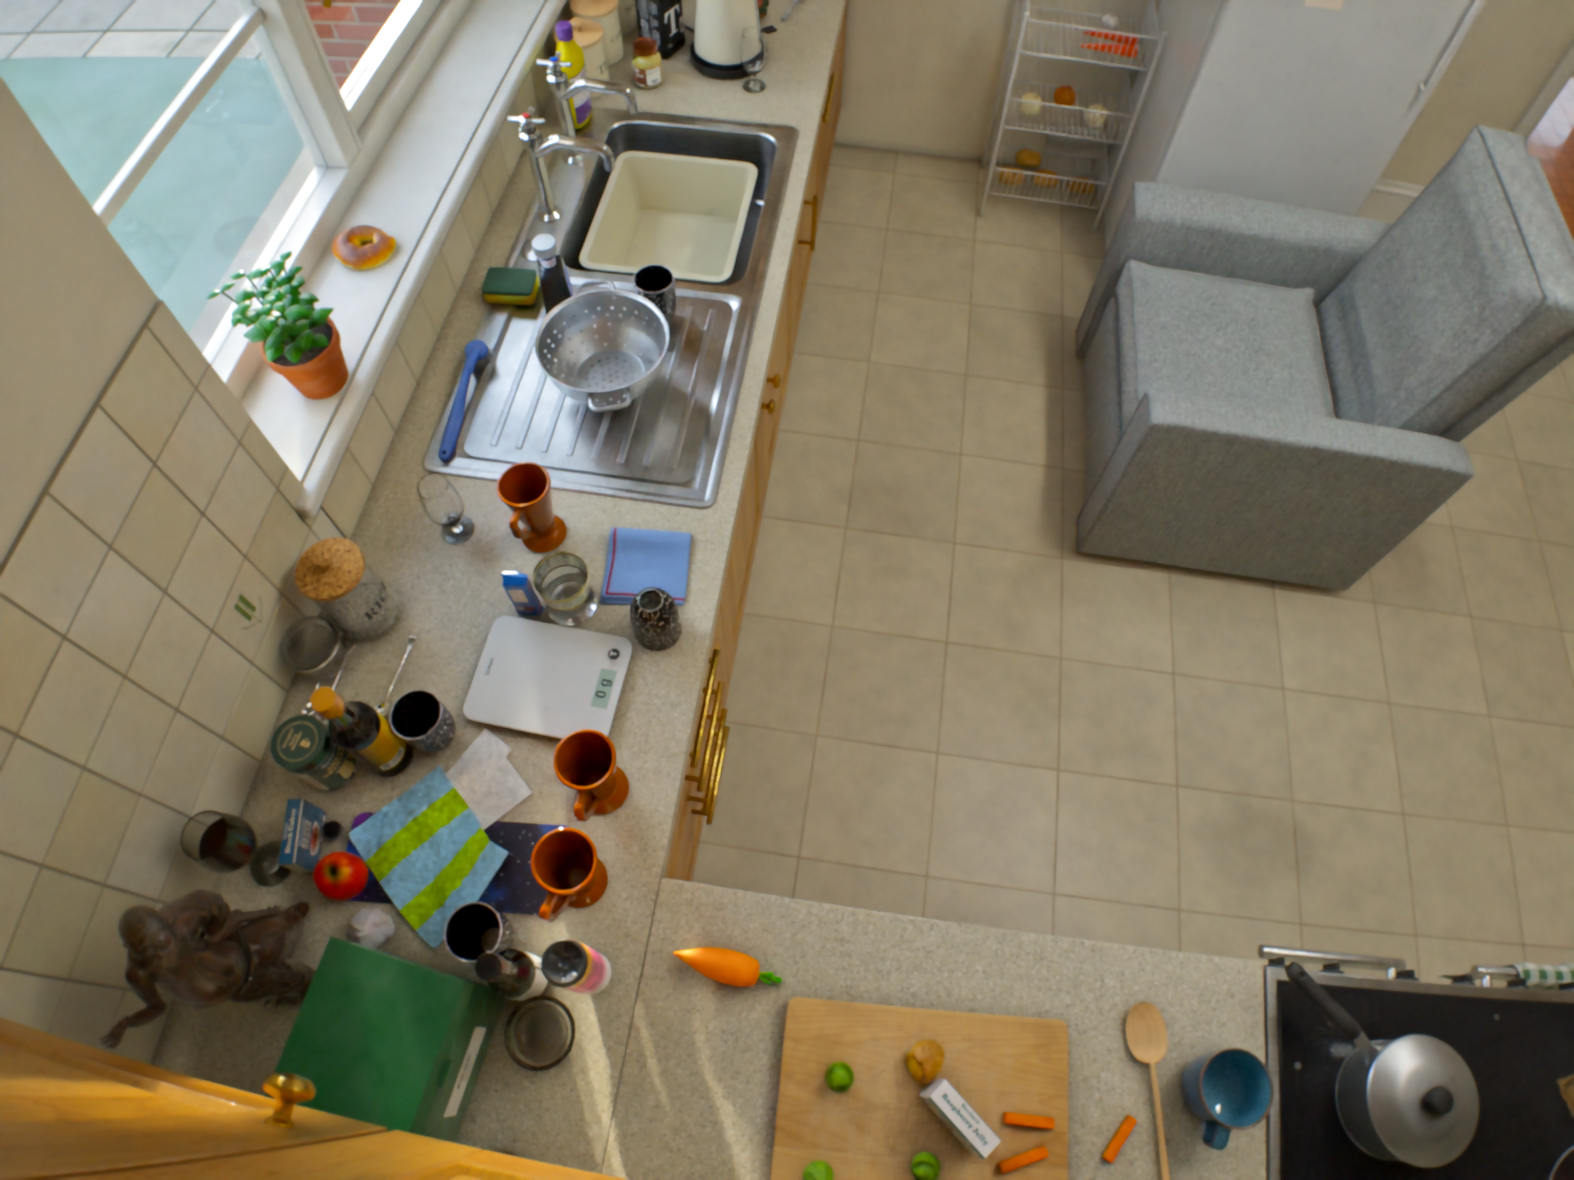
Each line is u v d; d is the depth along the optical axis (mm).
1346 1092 1084
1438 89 2715
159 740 1079
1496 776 2226
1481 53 2577
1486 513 2608
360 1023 974
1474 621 2437
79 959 968
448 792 1270
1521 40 2506
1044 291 2991
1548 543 2562
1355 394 2178
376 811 1274
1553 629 2426
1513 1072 1106
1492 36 2522
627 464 1558
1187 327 2272
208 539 1128
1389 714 2308
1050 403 2771
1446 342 1866
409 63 1736
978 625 2422
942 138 3243
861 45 2978
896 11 2855
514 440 1580
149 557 1026
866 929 1209
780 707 2311
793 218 1838
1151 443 2029
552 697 1339
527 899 1219
